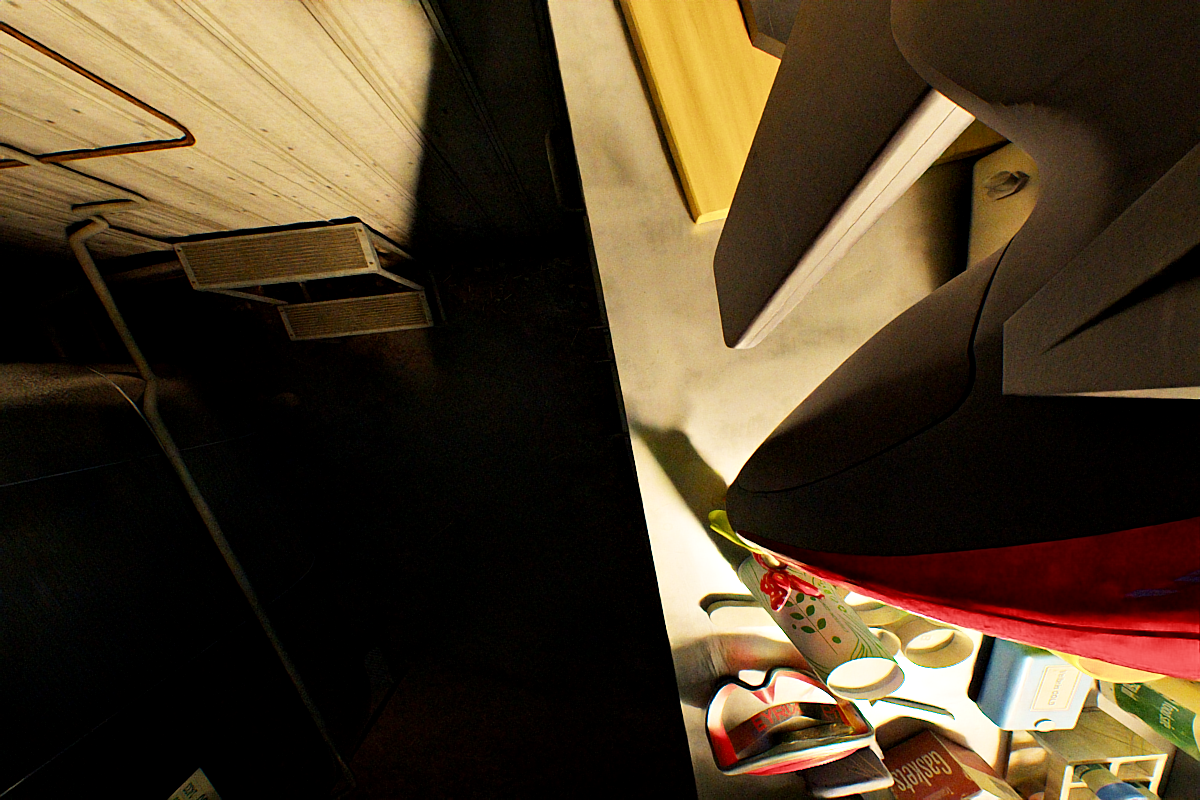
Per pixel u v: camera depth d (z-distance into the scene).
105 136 0.455
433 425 1.207
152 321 1.117
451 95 0.445
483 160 0.585
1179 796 0.377
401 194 0.663
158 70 0.371
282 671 0.813
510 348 1.141
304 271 0.729
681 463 0.288
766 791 0.388
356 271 0.733
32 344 1.134
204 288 0.741
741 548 0.309
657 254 0.247
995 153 0.213
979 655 0.340
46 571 0.519
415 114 0.471
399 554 1.339
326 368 1.156
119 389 0.651
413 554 1.339
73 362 0.637
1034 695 0.316
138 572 0.613
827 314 0.258
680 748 1.604
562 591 1.384
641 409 0.276
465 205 0.731
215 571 0.723
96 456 0.593
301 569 0.921
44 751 0.488
